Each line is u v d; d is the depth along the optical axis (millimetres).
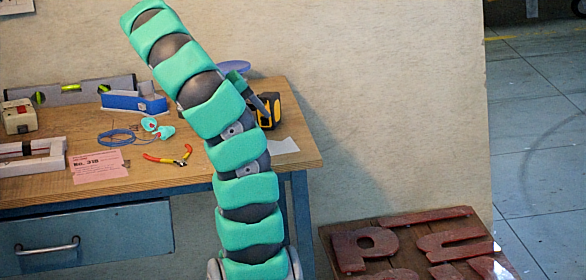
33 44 3186
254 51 3283
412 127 3406
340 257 3141
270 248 2289
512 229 4232
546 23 6492
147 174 2706
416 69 3367
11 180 2730
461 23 3356
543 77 5687
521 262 4001
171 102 3146
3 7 3112
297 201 2768
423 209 3470
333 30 3304
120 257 2729
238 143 2231
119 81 3189
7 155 2857
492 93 5530
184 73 2208
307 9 3278
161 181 2675
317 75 3327
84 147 2888
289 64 3307
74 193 2651
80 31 3197
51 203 2682
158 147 2854
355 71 3341
